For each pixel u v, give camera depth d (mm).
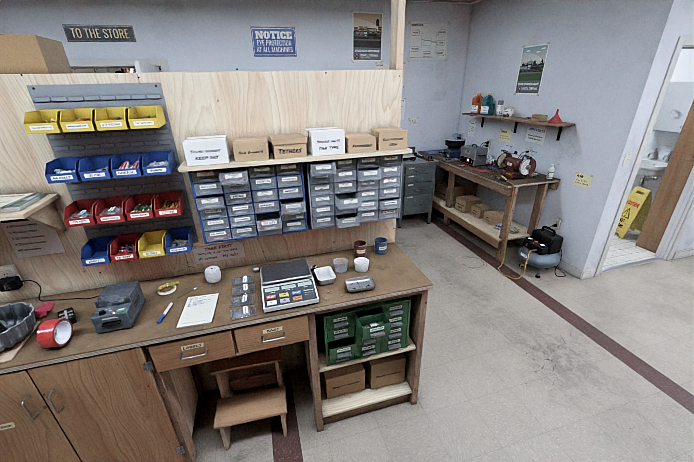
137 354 1321
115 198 1501
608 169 2840
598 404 1988
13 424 1291
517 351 2390
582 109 2990
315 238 1891
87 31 3253
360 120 1688
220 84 1448
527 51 3478
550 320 2689
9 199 1295
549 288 3101
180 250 1551
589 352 2367
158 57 3500
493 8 3857
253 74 1469
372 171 1626
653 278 3218
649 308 2802
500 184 3238
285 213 1710
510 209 3303
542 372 2214
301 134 1572
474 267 3478
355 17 3871
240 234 1627
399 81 1664
